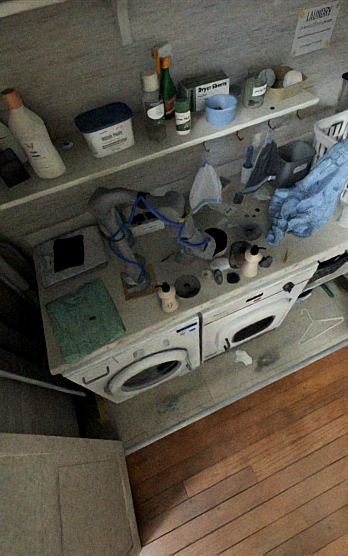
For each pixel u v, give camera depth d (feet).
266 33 3.447
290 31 3.544
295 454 4.986
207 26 3.137
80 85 3.088
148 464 5.120
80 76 3.024
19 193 2.852
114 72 3.122
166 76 3.042
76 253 4.090
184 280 3.756
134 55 3.073
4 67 2.721
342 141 3.758
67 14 2.610
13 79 2.818
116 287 3.904
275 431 5.227
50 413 4.429
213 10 3.043
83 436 5.313
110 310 3.622
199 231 2.983
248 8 3.161
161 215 2.388
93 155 3.083
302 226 3.954
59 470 2.797
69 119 3.309
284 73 3.582
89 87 3.137
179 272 3.941
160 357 4.127
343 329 6.158
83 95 3.175
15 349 4.150
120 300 3.778
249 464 4.970
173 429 5.387
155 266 4.043
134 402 5.737
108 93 3.261
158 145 3.095
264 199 4.563
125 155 3.048
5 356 3.819
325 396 5.459
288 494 4.687
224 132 3.168
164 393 5.777
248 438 5.193
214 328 4.387
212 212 4.547
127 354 3.707
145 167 4.245
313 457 4.936
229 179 4.969
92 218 4.514
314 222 4.056
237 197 4.499
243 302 3.947
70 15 2.623
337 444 5.007
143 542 4.531
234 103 3.185
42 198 3.959
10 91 2.317
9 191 2.888
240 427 5.305
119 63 3.075
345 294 6.624
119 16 2.650
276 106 3.313
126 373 4.058
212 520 4.598
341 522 4.432
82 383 3.924
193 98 3.288
